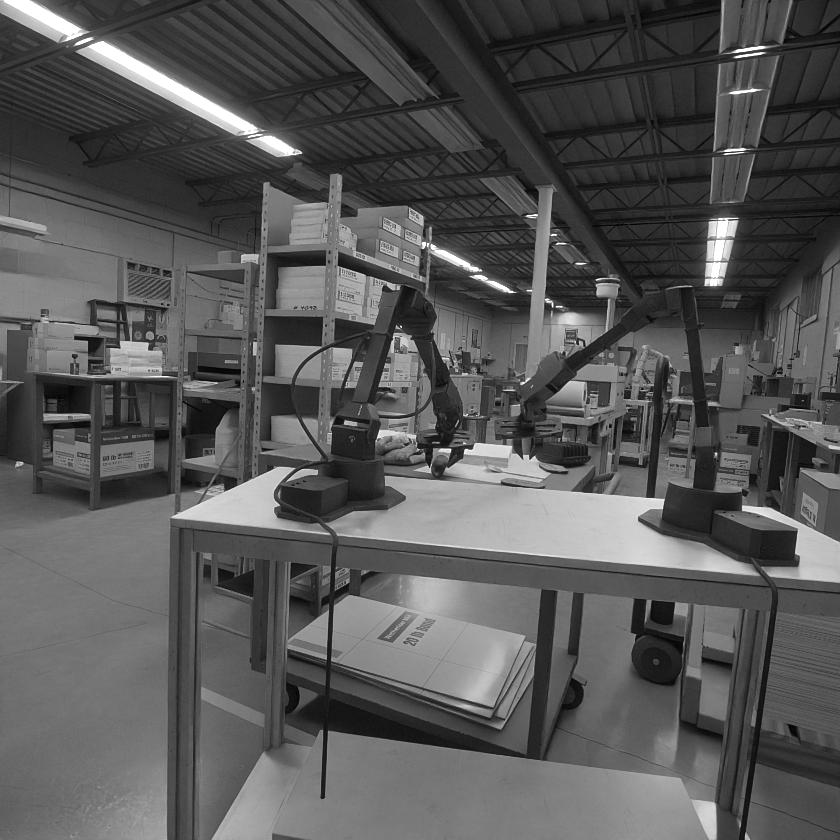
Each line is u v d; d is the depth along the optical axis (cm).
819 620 161.5
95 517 364.7
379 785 115.2
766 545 83.6
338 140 549.4
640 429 938.2
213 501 101.0
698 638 187.4
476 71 321.8
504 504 112.5
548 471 163.5
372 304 267.7
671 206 591.5
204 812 134.9
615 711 187.5
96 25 318.2
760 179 585.4
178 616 91.3
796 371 839.9
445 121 422.6
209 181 689.3
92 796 137.0
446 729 146.0
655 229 813.1
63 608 235.5
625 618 261.6
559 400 377.9
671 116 451.3
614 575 81.9
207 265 263.3
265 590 171.1
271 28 370.2
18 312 546.9
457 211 782.2
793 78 387.5
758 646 122.5
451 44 289.8
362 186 588.9
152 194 667.4
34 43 393.9
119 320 627.2
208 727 166.6
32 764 145.9
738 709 124.0
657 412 204.7
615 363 860.9
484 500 114.9
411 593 276.2
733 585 79.9
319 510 92.3
